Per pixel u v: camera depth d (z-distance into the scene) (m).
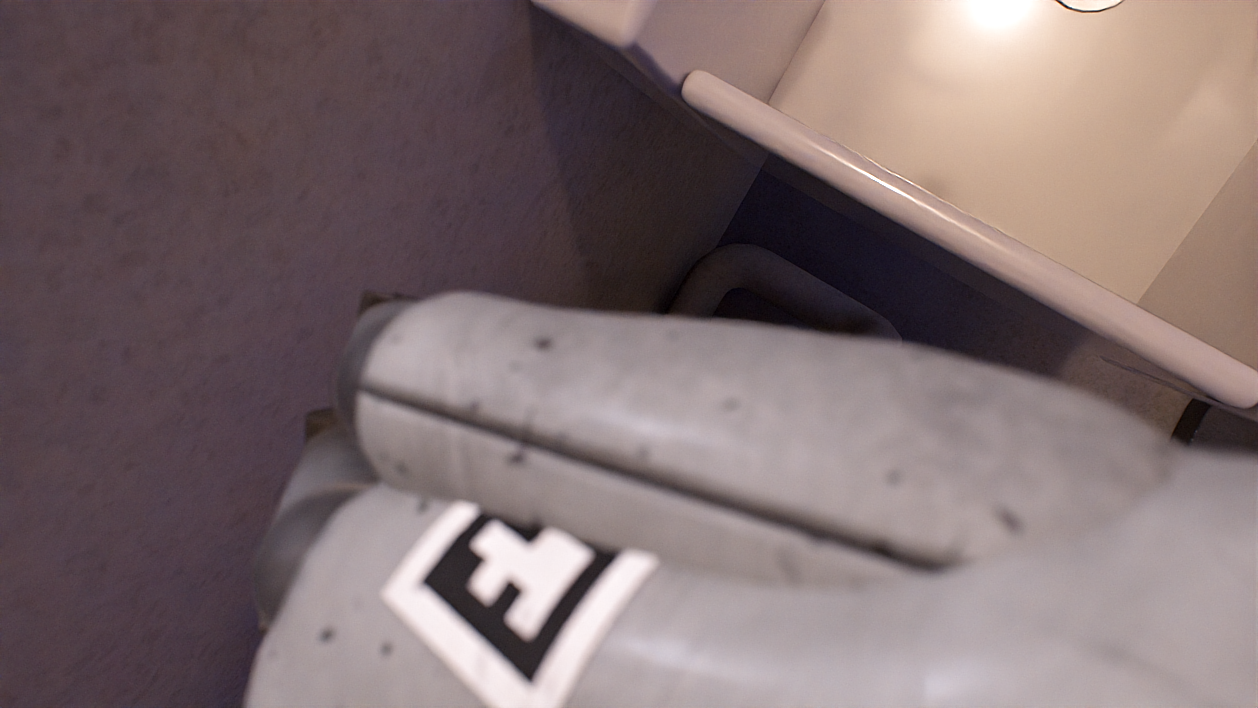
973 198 0.482
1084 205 0.467
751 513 0.052
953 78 0.477
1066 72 0.462
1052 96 0.465
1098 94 0.459
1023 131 0.471
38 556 0.219
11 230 0.161
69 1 0.147
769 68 0.457
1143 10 0.449
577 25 0.267
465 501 0.064
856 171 0.313
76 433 0.206
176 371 0.227
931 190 0.487
